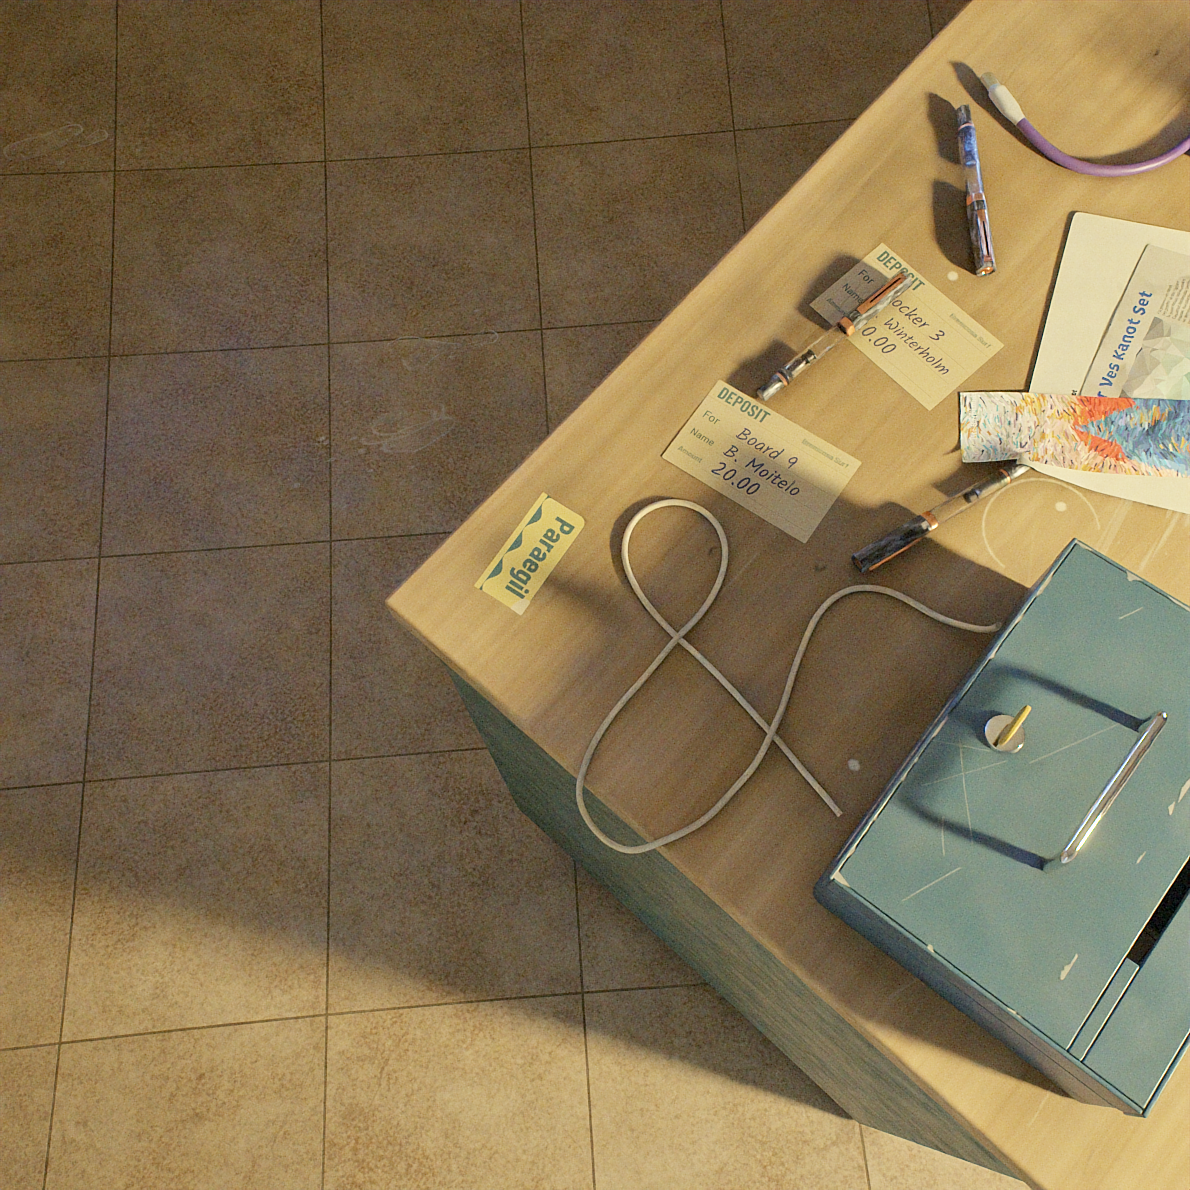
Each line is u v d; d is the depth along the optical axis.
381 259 2.059
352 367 1.999
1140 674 0.768
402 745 1.802
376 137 2.132
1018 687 0.767
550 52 2.176
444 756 1.795
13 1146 1.657
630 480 0.919
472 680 0.878
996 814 0.743
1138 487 0.903
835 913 0.808
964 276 0.963
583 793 1.019
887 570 0.891
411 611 0.891
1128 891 0.729
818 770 0.847
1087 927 0.723
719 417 0.932
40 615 1.881
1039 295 0.956
